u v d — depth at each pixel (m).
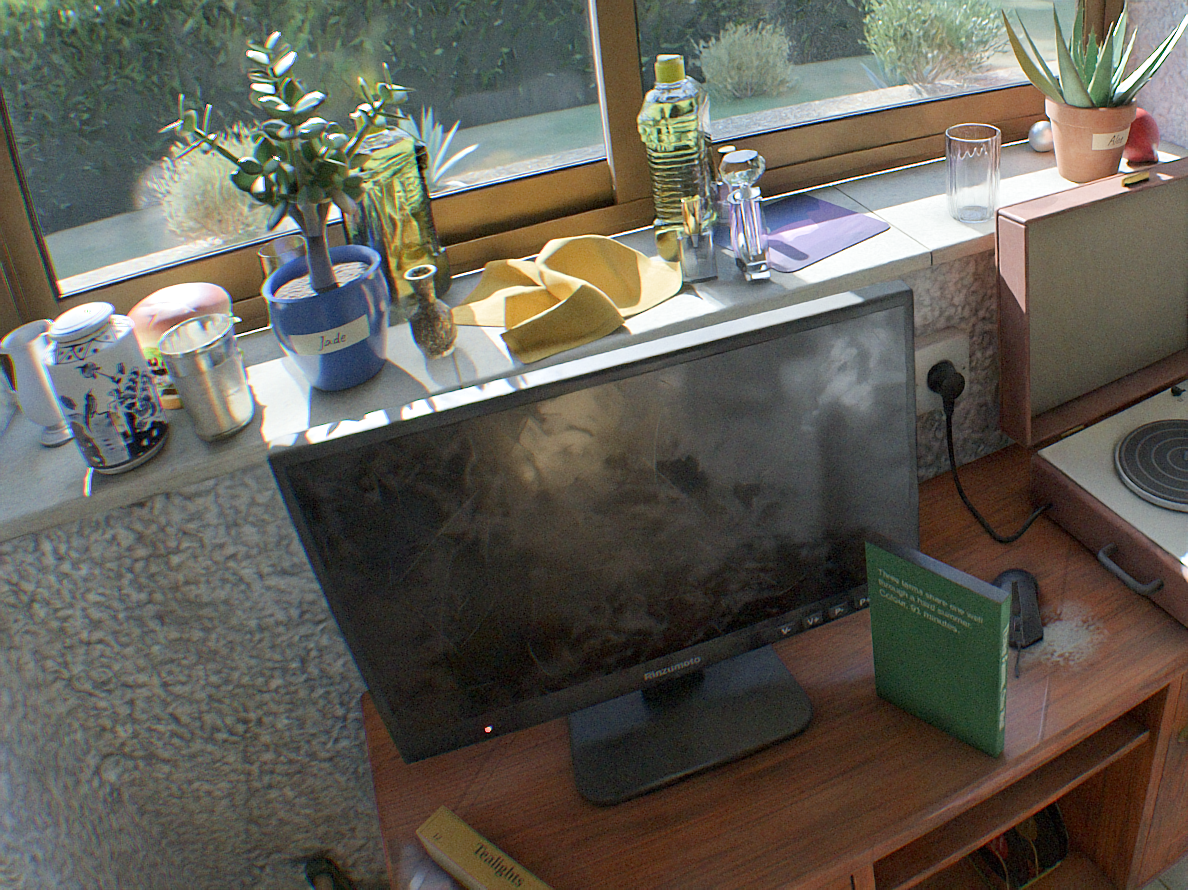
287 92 0.618
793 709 0.836
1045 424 1.149
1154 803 1.059
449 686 0.676
